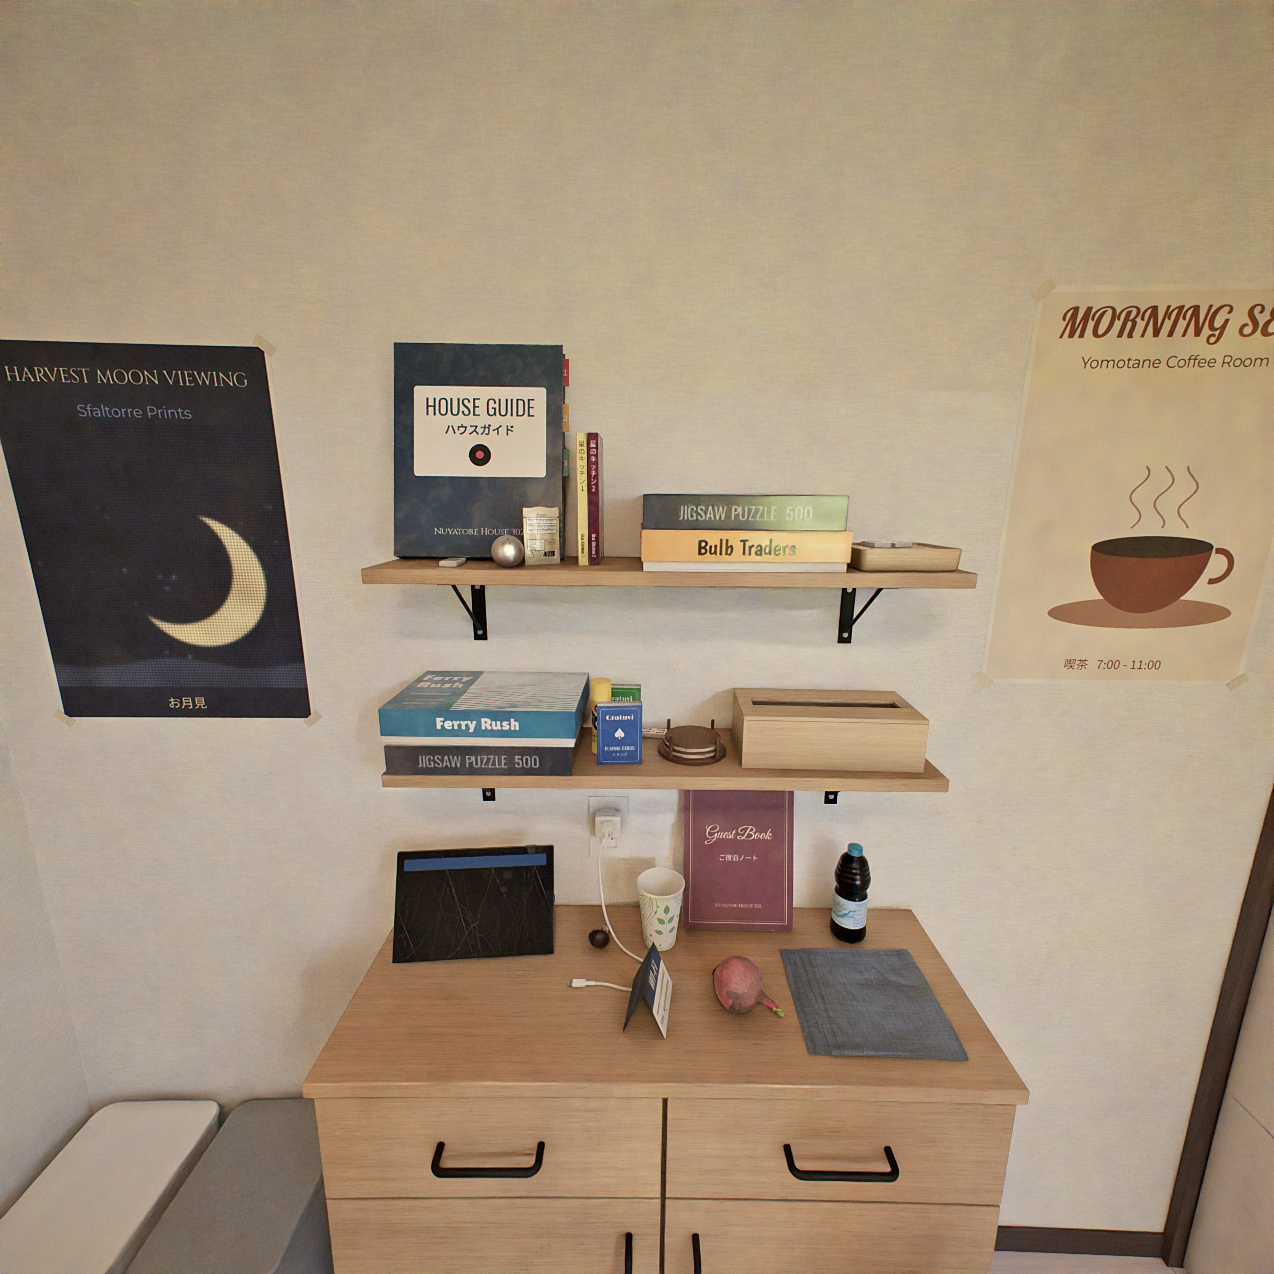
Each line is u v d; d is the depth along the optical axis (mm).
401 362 899
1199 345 926
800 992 941
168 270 905
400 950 952
